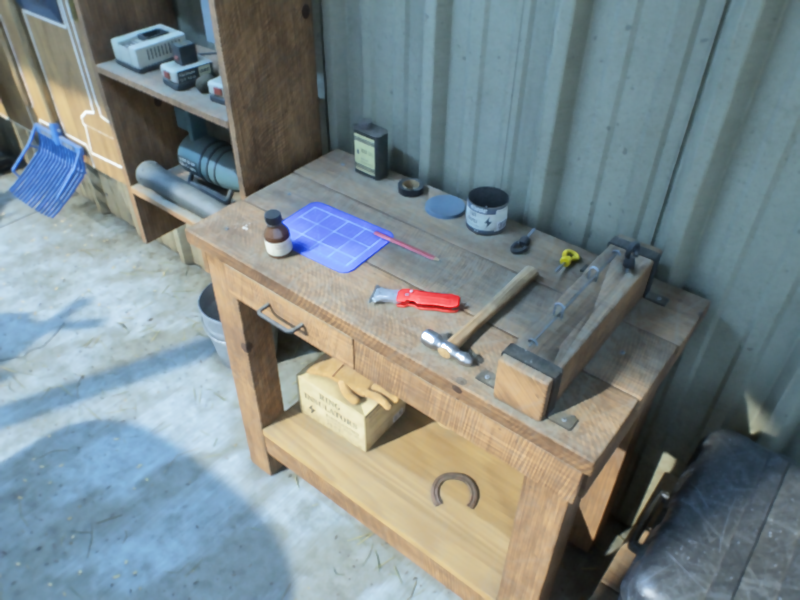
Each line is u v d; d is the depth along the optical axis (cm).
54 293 262.1
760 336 131.4
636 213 135.0
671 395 152.9
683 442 158.3
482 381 112.8
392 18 149.5
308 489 194.8
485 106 145.6
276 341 233.2
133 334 244.6
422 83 149.5
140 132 200.5
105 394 222.2
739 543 108.1
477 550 156.9
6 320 249.8
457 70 145.4
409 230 147.8
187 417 215.0
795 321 125.8
